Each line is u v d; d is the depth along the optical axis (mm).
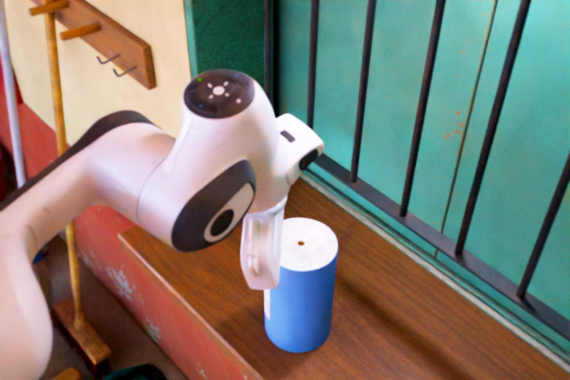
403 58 1079
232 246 1272
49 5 1399
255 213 773
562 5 836
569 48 855
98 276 2366
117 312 2271
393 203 1068
